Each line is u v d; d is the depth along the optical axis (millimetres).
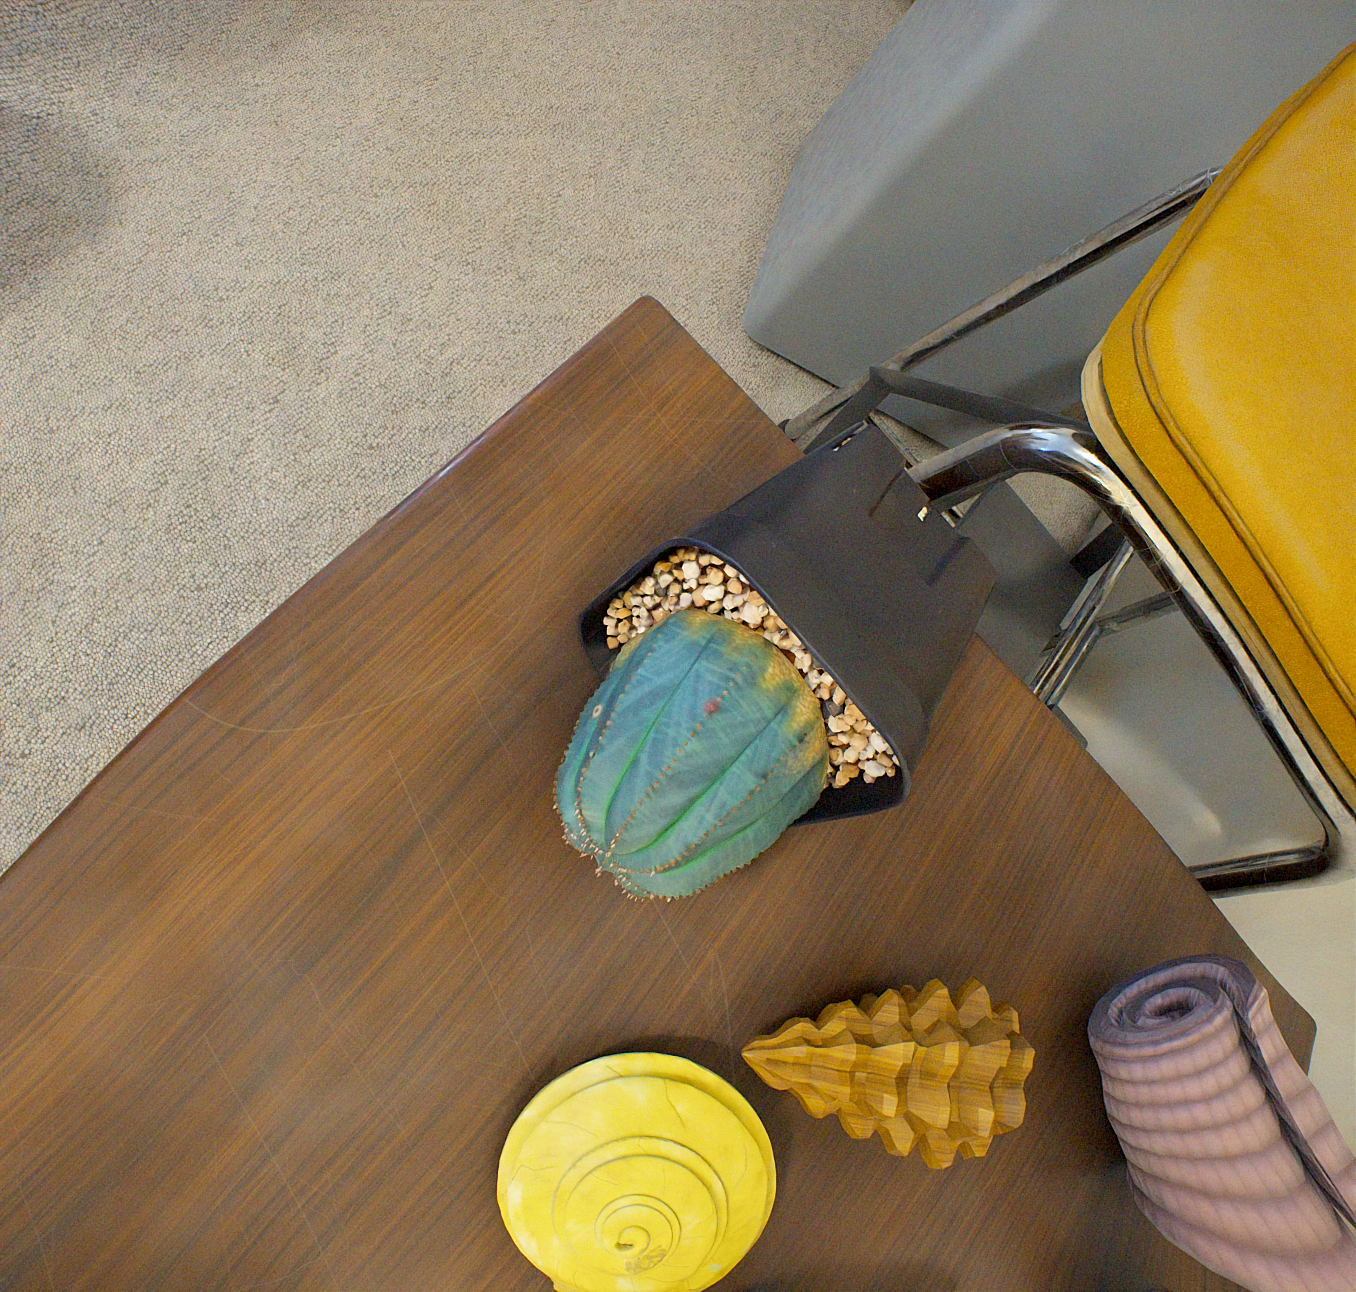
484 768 251
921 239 806
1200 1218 260
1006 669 332
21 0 805
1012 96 633
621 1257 199
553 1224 208
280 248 845
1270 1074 260
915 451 1085
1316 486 297
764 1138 233
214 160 839
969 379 961
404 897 236
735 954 266
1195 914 342
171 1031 206
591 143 1015
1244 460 290
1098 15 551
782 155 1124
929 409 1030
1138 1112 268
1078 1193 291
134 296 780
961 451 378
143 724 707
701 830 198
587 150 1010
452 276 907
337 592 248
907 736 204
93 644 706
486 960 240
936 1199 271
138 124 816
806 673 228
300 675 239
